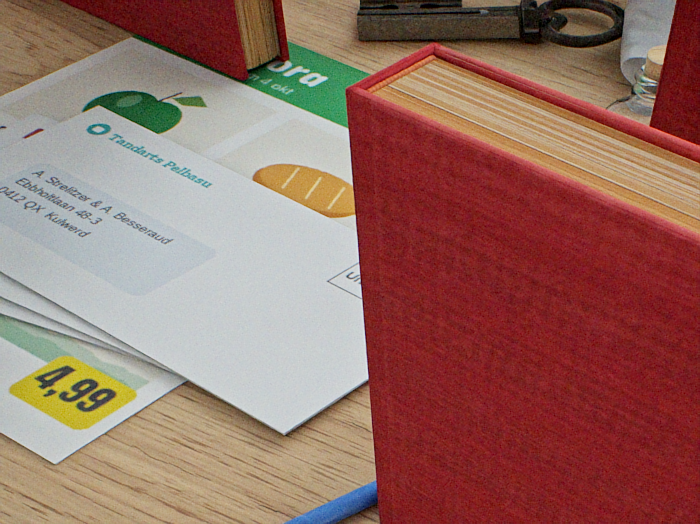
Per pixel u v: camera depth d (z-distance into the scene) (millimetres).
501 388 275
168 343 438
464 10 572
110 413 422
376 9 579
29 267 461
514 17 567
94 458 410
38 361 436
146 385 431
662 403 241
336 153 520
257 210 487
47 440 413
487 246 233
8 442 413
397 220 245
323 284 461
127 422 421
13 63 555
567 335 241
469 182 220
